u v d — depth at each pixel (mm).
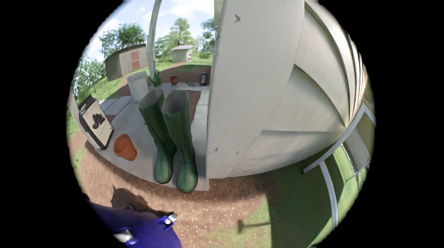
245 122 117
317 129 173
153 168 363
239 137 140
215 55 61
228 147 159
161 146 336
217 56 61
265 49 55
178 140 280
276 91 86
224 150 166
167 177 327
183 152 327
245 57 62
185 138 298
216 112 103
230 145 154
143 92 794
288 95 102
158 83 1199
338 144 181
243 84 81
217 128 122
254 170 353
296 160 420
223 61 64
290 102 109
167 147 384
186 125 273
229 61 65
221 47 55
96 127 177
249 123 119
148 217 109
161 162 351
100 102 632
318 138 247
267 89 84
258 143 181
